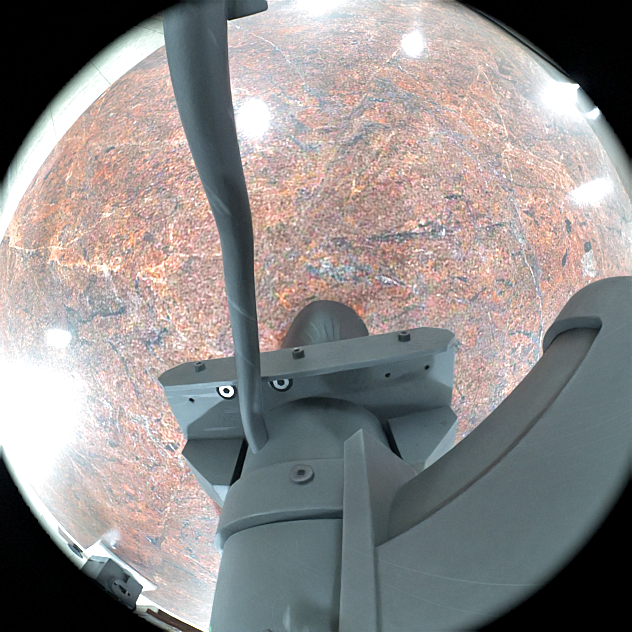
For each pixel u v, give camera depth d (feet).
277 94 0.624
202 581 0.711
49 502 0.646
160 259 0.638
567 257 0.709
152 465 0.669
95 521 0.668
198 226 0.640
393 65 0.633
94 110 0.566
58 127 3.003
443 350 0.271
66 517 0.657
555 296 0.712
